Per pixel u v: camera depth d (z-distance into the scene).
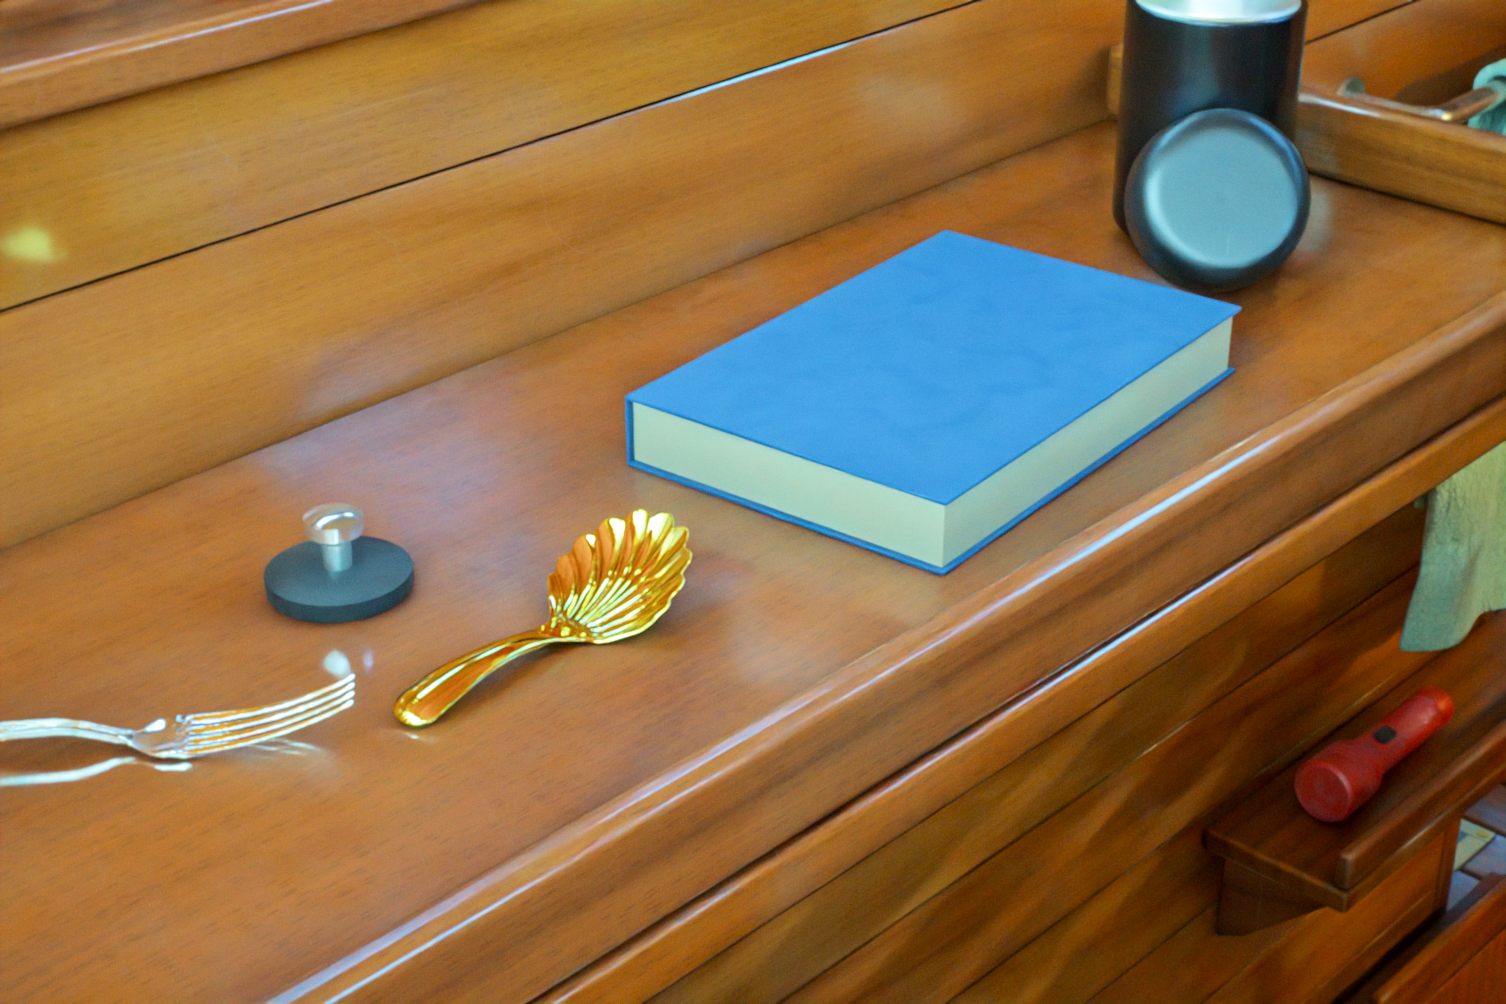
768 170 1.089
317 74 0.886
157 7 0.850
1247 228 1.026
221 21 0.840
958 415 0.876
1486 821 3.170
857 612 0.807
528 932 0.612
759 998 1.301
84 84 0.806
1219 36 1.037
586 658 0.780
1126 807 1.544
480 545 0.849
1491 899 1.964
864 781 0.704
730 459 0.875
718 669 0.774
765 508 0.870
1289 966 1.823
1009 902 1.470
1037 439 0.859
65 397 0.850
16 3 0.855
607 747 0.734
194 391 0.891
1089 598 0.766
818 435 0.862
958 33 1.159
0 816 0.701
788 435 0.862
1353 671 1.735
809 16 1.076
